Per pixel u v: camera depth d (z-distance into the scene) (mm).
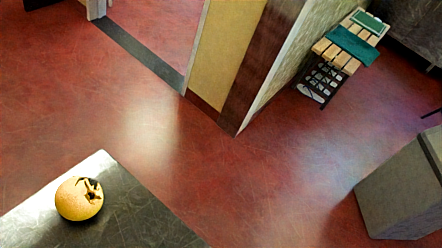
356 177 2193
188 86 2120
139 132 1929
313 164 2157
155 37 2504
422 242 2011
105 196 776
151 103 2091
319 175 2113
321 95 2636
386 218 1799
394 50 3481
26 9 2266
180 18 2746
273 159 2088
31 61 2028
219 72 1882
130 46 2364
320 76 2767
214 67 1885
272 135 2214
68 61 2113
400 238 1941
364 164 2290
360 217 1998
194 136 2025
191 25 2728
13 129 1716
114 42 2343
